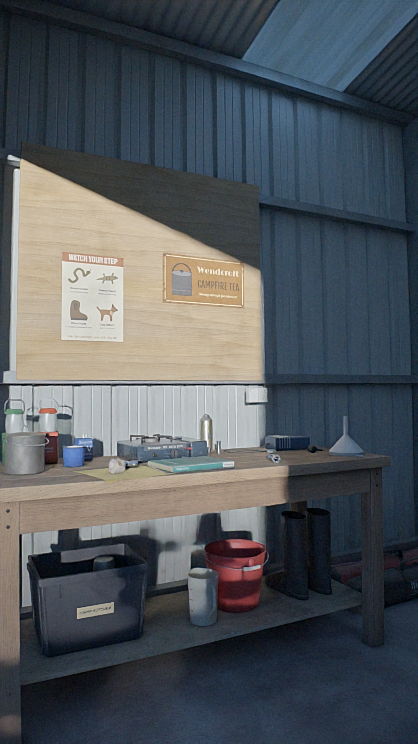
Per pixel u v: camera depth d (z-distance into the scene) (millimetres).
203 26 2725
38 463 1905
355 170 3376
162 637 2005
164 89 2798
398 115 3488
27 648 1910
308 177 3199
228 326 2798
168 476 1852
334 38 2874
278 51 2949
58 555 2145
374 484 2312
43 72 2537
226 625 2108
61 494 1685
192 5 2597
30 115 2474
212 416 2819
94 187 2512
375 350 3364
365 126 3445
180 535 2700
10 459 1877
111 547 2245
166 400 2707
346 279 3313
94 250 2496
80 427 2512
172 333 2652
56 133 2528
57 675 1740
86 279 2469
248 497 2029
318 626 2490
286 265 3088
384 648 2255
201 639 1987
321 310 3218
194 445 2300
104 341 2494
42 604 1832
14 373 2317
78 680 2021
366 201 3424
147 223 2624
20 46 2469
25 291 2345
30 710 1816
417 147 3471
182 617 2188
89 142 2597
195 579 2109
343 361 3240
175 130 2813
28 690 1945
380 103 3454
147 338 2591
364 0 2643
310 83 3162
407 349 3492
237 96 3003
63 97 2549
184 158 2847
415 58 3078
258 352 2872
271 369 3033
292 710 1816
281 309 3055
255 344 2866
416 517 3439
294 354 3079
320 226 3252
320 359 3162
